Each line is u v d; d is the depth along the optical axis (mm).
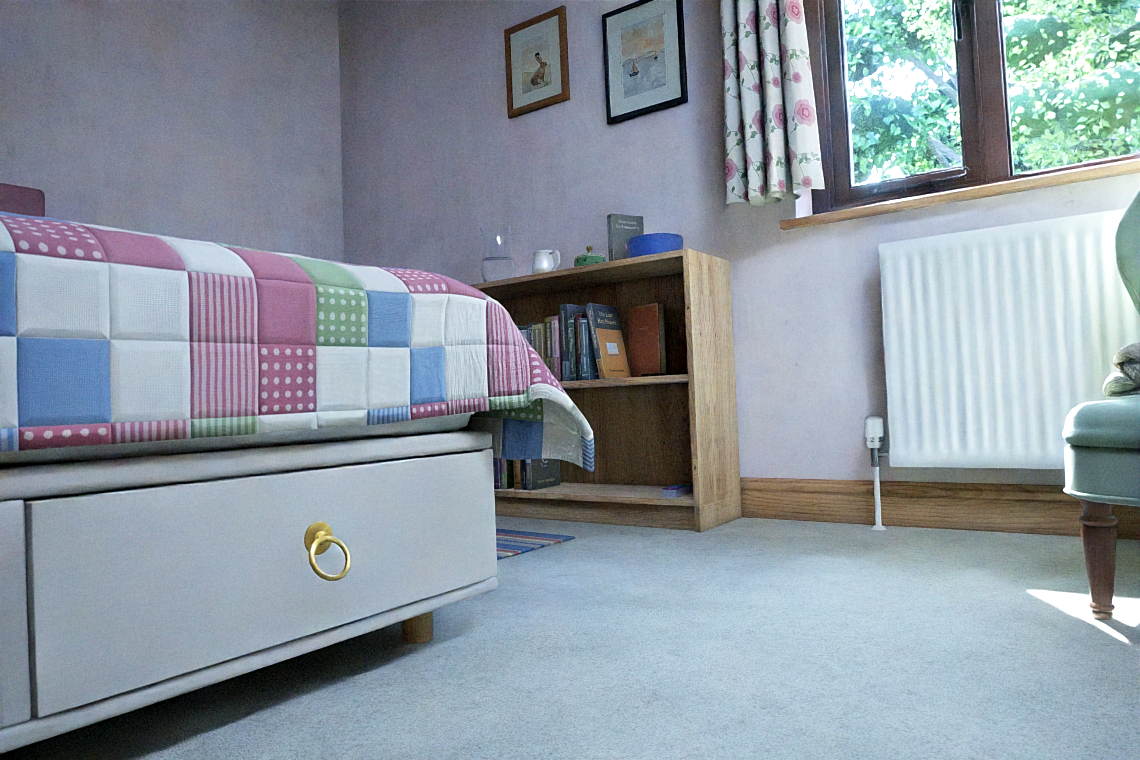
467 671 1049
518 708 914
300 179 3254
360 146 3358
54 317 703
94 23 2596
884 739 790
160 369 778
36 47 2446
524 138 2801
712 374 2156
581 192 2648
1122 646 1028
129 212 2667
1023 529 1841
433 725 873
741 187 2148
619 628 1220
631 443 2482
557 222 2710
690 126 2399
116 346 746
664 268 2278
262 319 874
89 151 2567
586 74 2637
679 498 2106
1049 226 1728
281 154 3183
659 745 800
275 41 3183
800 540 1882
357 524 996
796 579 1491
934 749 762
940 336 1872
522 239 2806
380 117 3279
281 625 898
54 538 709
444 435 1145
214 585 834
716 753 777
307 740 844
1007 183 1848
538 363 1185
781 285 2224
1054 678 929
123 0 2679
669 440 2400
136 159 2695
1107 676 926
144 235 838
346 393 973
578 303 2609
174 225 2797
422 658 1110
